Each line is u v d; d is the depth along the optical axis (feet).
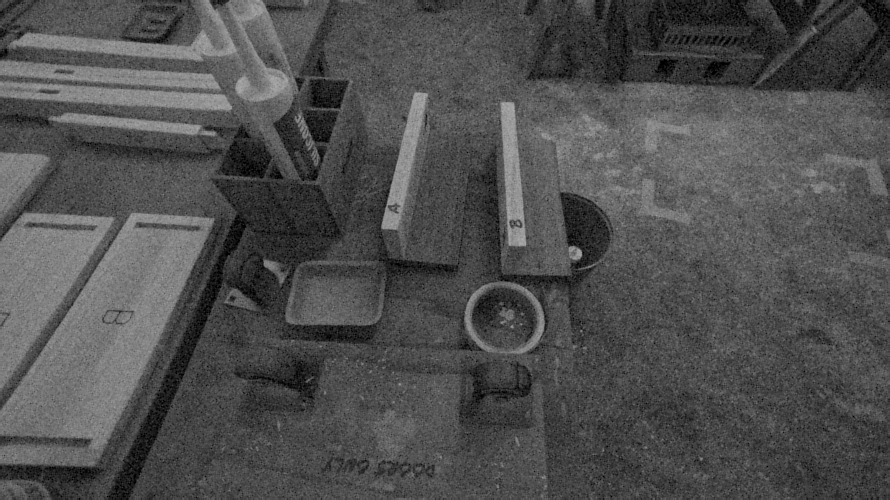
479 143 2.098
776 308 4.435
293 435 1.192
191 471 1.326
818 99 6.212
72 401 1.394
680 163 5.537
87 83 2.162
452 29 7.192
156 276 1.638
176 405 1.429
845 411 3.904
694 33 5.817
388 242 1.547
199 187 1.941
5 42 2.435
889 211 5.120
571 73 6.551
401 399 1.245
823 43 6.938
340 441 1.184
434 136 2.032
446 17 7.393
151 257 1.684
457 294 1.653
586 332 4.281
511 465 1.153
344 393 1.253
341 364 1.300
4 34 2.518
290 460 1.158
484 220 1.844
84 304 1.576
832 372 4.088
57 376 1.437
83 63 2.351
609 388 3.984
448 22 7.308
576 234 4.288
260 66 1.166
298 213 1.645
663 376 4.047
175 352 1.530
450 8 7.505
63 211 1.865
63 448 1.322
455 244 1.701
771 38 7.036
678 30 5.794
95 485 1.311
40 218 1.784
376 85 6.376
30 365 1.500
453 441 1.185
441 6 7.520
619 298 4.485
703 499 3.518
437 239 1.713
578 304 4.446
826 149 5.672
